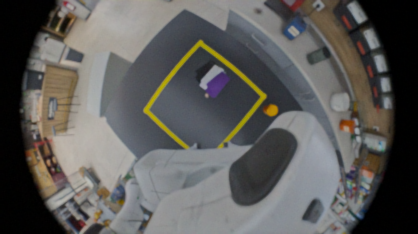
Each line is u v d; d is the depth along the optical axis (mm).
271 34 528
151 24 1384
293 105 658
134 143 716
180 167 103
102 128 1574
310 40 512
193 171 83
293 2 391
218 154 126
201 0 1321
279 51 614
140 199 324
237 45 636
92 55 1450
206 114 681
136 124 702
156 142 707
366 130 480
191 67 658
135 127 704
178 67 660
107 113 705
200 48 646
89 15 1297
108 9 1330
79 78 1505
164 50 652
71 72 1293
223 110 676
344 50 403
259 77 651
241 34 758
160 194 77
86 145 1647
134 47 1427
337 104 472
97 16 1345
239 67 650
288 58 596
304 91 702
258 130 680
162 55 655
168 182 76
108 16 1354
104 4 1305
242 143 690
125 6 1333
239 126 681
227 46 639
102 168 1676
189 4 1335
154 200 79
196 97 674
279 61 700
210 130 688
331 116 556
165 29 636
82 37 1404
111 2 1306
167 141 704
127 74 672
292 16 499
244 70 650
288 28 450
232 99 668
